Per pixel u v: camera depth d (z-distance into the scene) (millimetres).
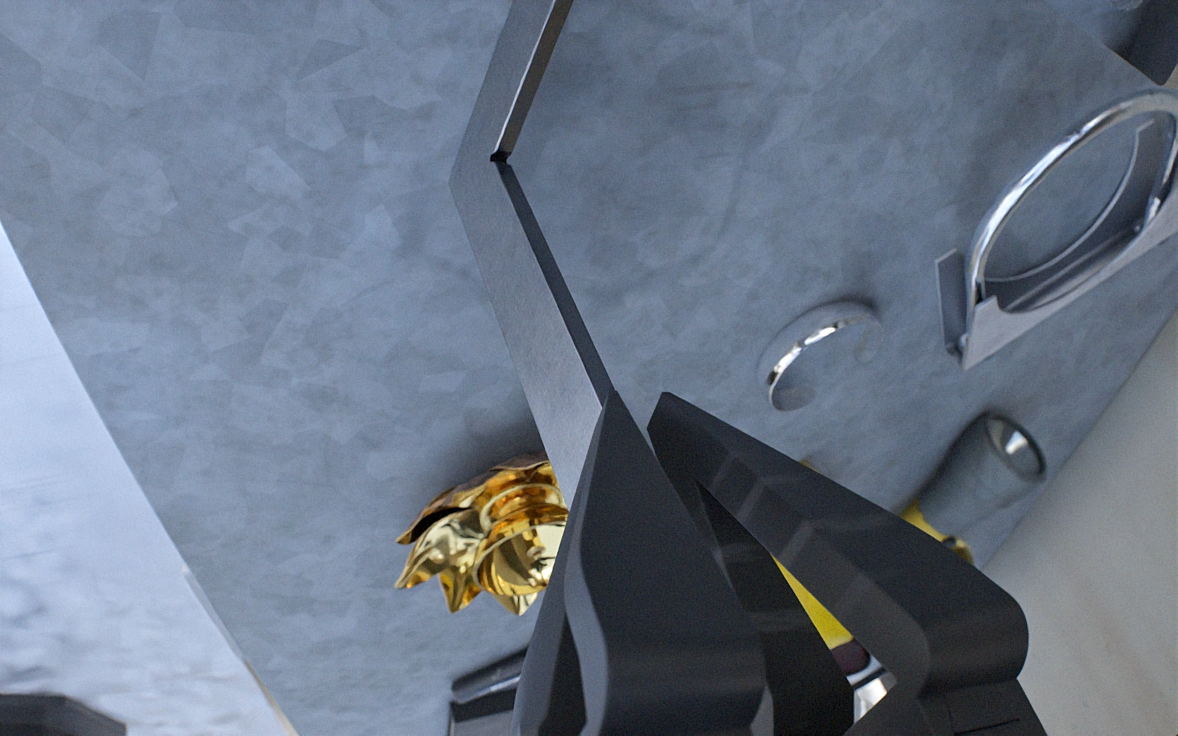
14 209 206
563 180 266
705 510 149
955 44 273
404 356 300
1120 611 573
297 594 391
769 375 364
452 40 218
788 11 244
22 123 190
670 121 262
